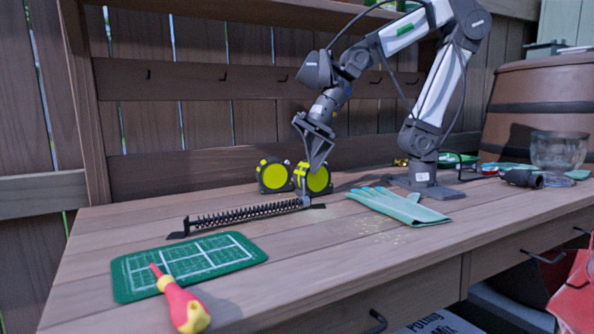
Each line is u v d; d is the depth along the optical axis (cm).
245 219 59.4
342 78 68.2
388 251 45.0
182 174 80.2
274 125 102.1
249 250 45.7
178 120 87.6
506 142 109.6
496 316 121.5
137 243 49.8
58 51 72.9
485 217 57.5
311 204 66.4
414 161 75.4
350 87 69.1
